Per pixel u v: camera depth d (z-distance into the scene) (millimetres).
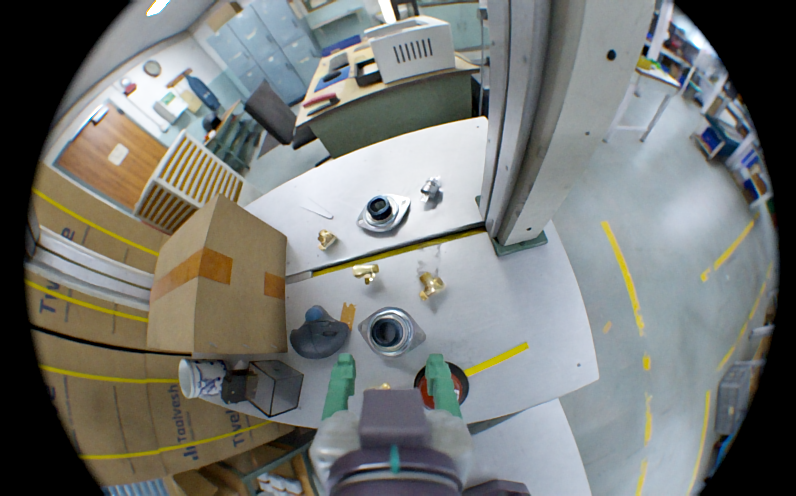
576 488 223
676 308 592
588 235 943
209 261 237
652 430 404
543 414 351
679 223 698
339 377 167
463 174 386
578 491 215
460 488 62
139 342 316
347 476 59
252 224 347
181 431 324
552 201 199
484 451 356
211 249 245
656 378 531
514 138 140
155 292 271
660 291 679
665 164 830
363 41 1014
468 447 76
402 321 311
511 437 352
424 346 306
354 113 693
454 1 1234
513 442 345
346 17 1583
